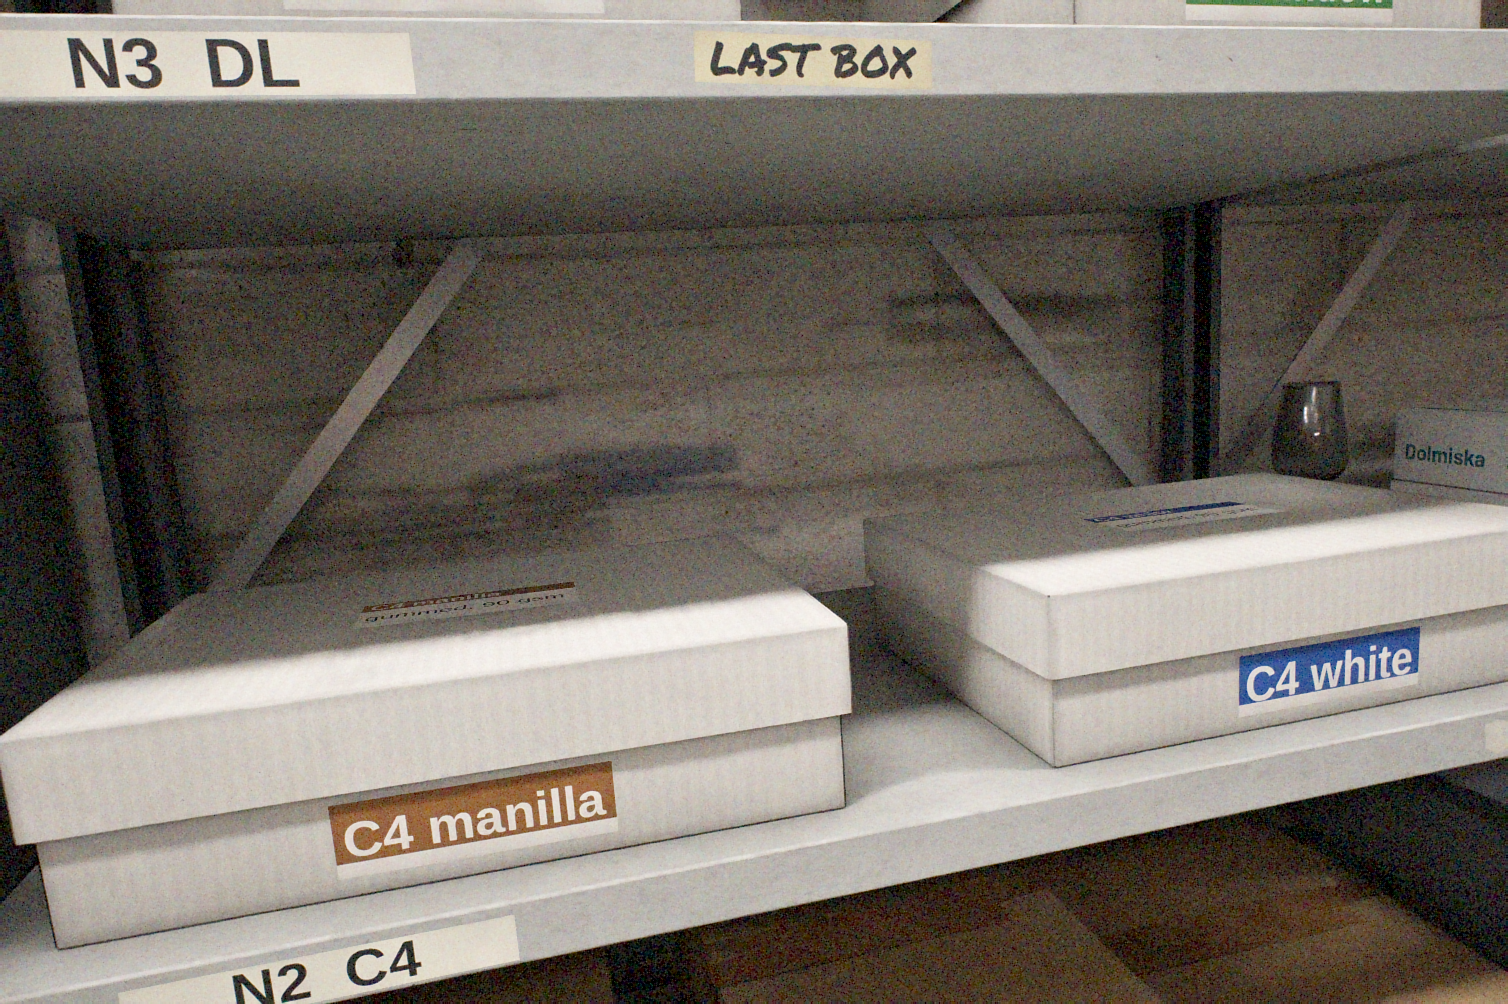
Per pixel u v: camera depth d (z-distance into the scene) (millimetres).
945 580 607
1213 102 467
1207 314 954
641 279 860
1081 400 944
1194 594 517
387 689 423
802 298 898
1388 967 690
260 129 395
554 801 451
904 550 665
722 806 472
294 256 791
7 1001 382
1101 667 508
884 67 412
